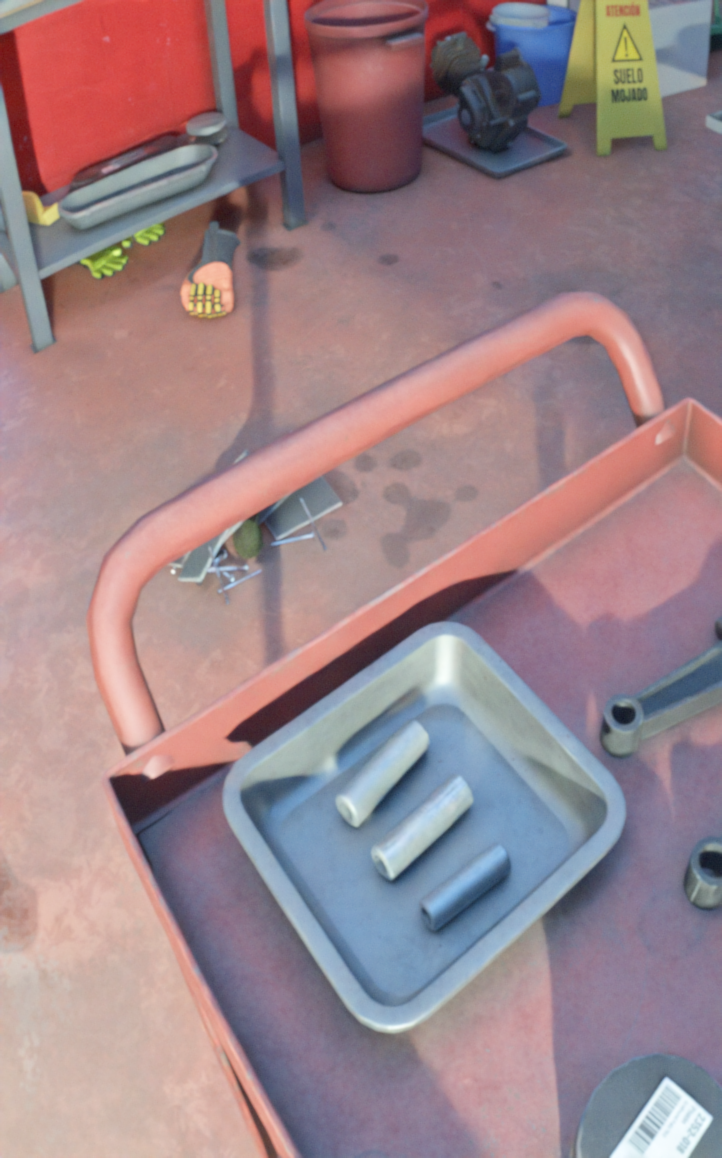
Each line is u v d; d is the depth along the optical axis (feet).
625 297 7.513
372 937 1.399
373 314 7.547
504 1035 1.291
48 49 7.894
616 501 1.994
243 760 1.520
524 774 1.564
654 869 1.440
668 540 1.915
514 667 1.734
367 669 1.624
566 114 10.218
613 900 1.414
